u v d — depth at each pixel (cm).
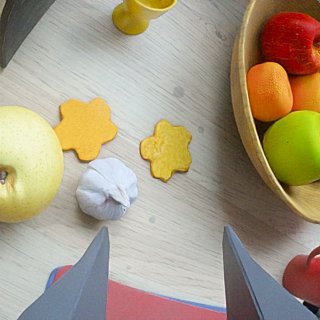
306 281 30.7
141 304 26.0
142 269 27.0
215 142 30.8
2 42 17.5
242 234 32.2
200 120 30.1
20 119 16.6
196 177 29.8
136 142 27.2
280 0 28.1
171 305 27.3
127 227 26.6
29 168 16.0
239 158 32.2
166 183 28.3
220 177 31.0
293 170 25.8
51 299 9.2
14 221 17.8
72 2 24.6
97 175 22.0
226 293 13.1
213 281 30.4
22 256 22.4
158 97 28.2
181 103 29.3
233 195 31.7
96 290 11.6
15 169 15.6
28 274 22.5
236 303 11.3
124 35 26.9
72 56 24.7
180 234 28.8
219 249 30.8
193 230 29.5
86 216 25.0
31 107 23.2
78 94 25.0
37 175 16.6
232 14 32.7
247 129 23.1
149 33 28.0
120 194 21.5
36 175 16.5
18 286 21.9
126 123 26.8
